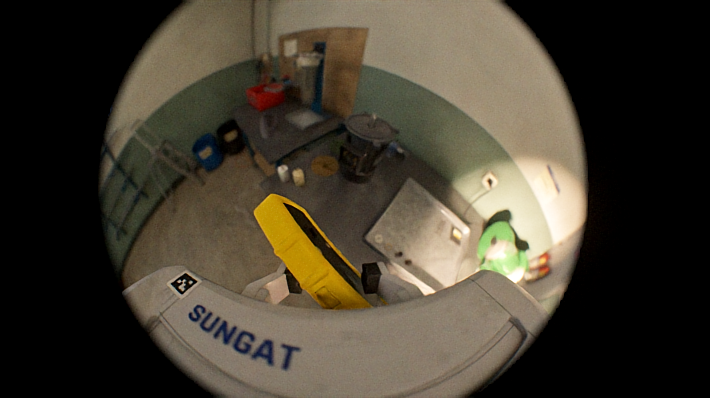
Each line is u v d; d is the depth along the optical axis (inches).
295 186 20.05
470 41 6.47
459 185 23.37
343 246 16.19
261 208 3.27
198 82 28.67
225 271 33.44
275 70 40.92
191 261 29.75
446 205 21.67
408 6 7.59
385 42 15.96
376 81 23.28
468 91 12.71
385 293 2.70
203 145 51.64
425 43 11.96
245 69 44.82
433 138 22.78
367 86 25.39
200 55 19.31
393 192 21.69
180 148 38.92
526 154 8.70
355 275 4.25
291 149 26.50
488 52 5.52
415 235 17.75
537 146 6.05
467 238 16.86
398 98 22.83
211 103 42.51
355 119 16.18
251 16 21.10
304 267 2.76
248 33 28.95
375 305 2.97
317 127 31.74
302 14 17.35
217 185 52.17
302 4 14.30
